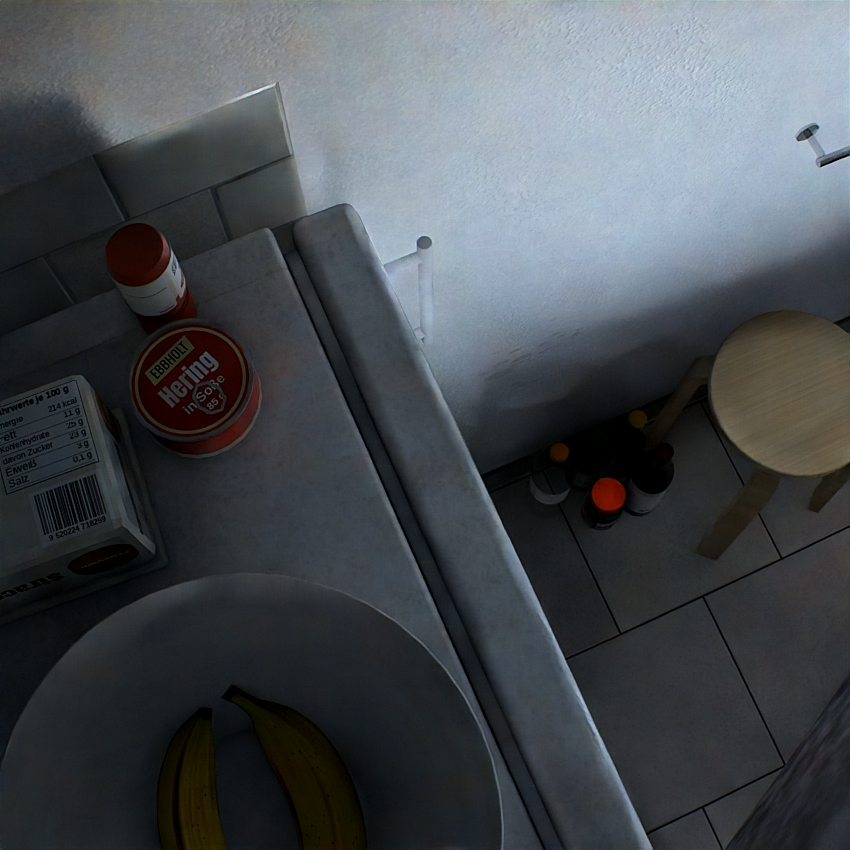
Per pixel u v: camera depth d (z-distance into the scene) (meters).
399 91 0.982
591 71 1.079
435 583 0.796
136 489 0.778
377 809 0.726
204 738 0.713
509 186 1.221
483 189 1.203
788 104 1.314
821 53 1.231
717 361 1.896
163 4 0.770
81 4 0.736
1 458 0.710
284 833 0.726
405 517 0.810
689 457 2.316
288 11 0.831
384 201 1.141
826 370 1.890
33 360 0.832
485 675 0.777
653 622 2.217
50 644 0.769
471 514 0.798
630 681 2.184
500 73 1.020
